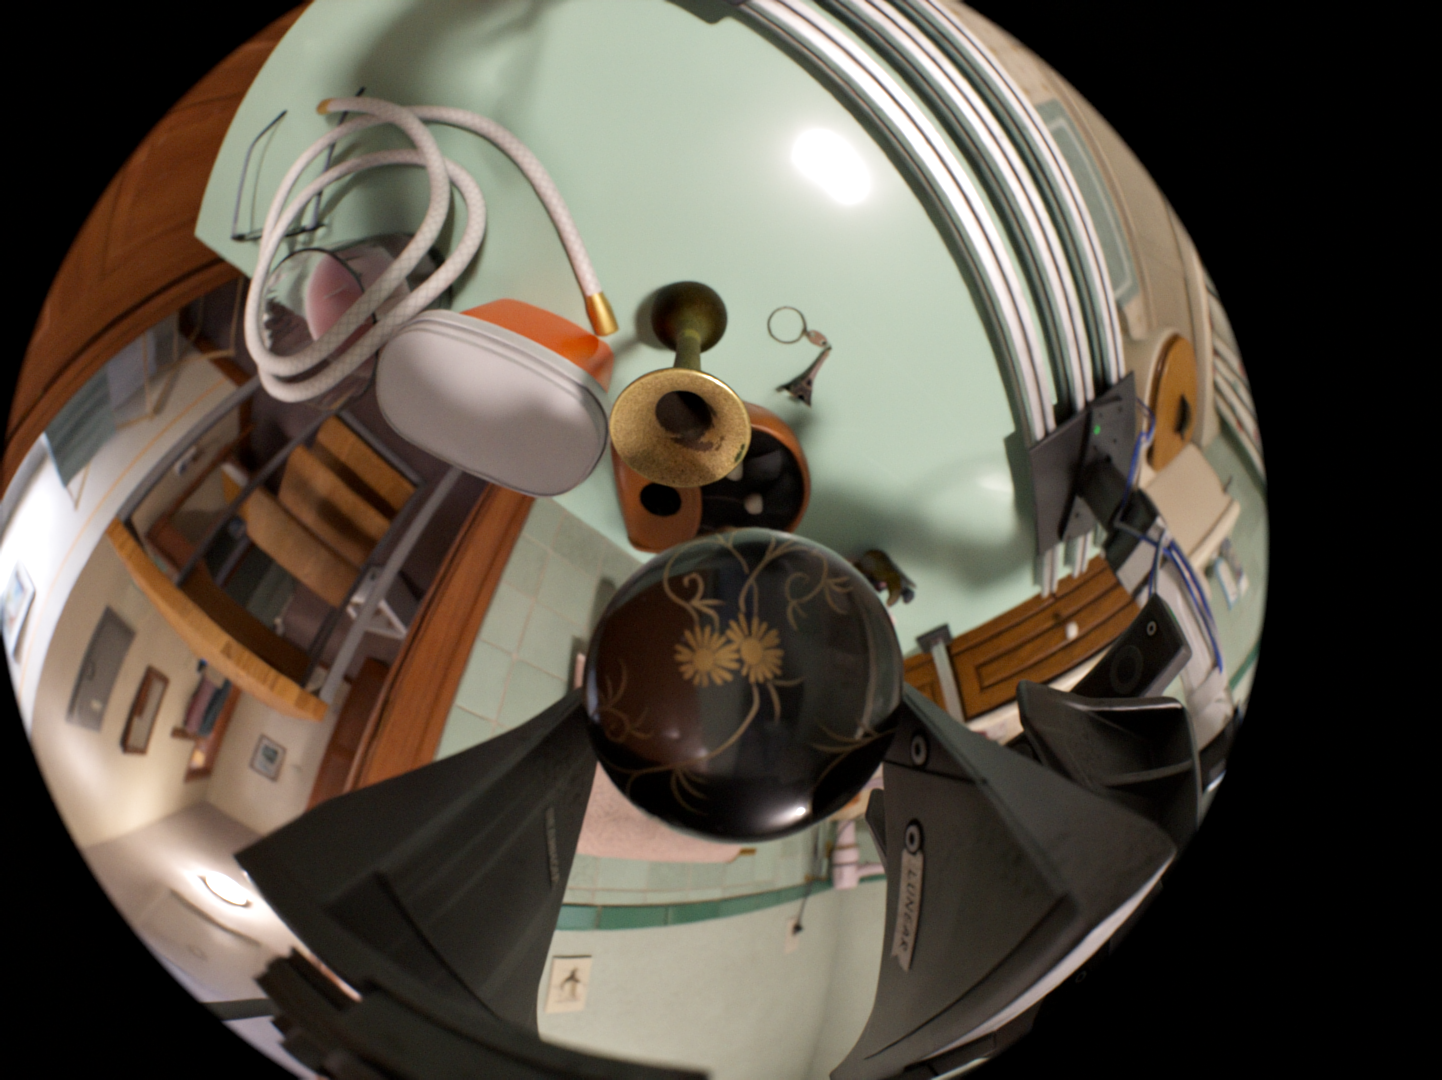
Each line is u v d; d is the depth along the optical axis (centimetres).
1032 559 36.8
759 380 29.1
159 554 70.6
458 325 17.4
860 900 74.9
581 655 61.7
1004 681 57.1
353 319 15.9
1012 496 31.1
